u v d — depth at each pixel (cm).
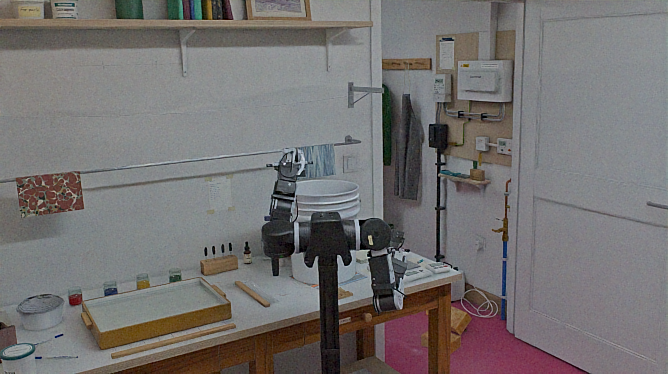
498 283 420.0
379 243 196.4
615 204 313.6
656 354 305.8
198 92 259.4
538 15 339.8
